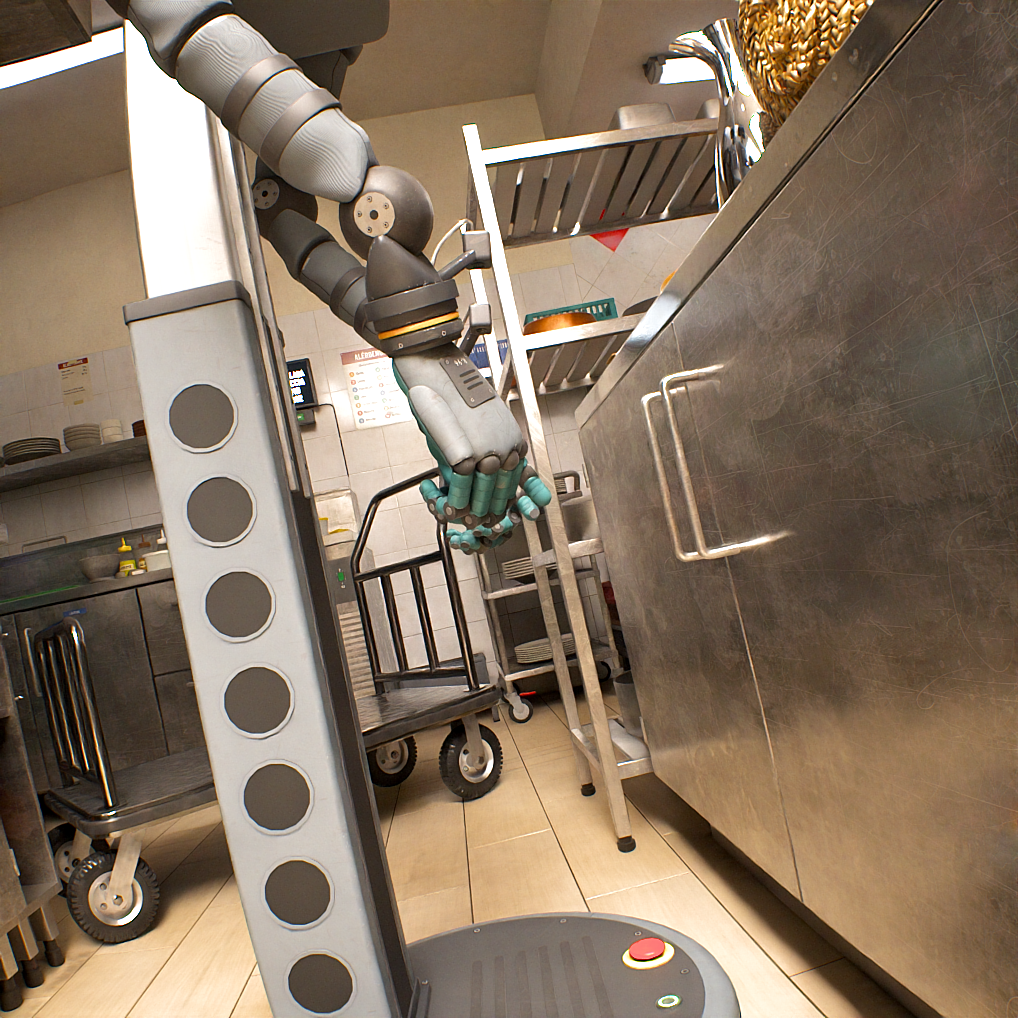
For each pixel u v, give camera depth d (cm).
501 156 164.9
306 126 48.9
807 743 79.7
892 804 64.5
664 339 96.8
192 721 287.9
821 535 67.9
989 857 50.9
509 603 375.3
